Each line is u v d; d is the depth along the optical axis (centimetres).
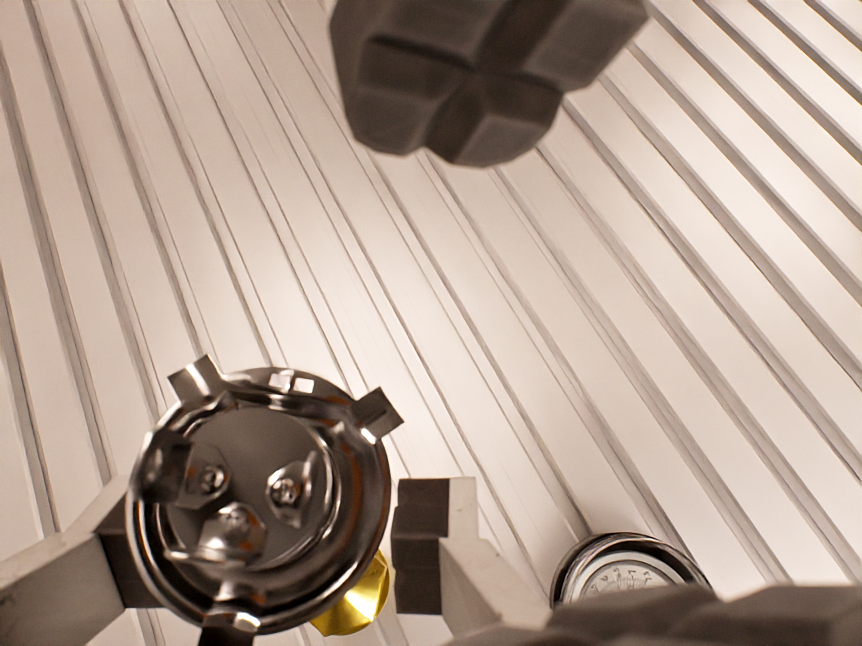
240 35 40.0
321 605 8.5
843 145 33.3
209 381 9.5
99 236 33.1
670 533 25.4
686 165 32.6
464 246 31.0
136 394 28.6
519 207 33.2
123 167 34.3
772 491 25.4
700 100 34.2
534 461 27.5
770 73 35.6
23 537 26.1
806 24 36.3
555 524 25.3
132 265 31.6
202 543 7.0
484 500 26.9
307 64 38.5
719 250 30.2
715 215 32.2
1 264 32.1
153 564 8.3
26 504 26.7
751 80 34.6
